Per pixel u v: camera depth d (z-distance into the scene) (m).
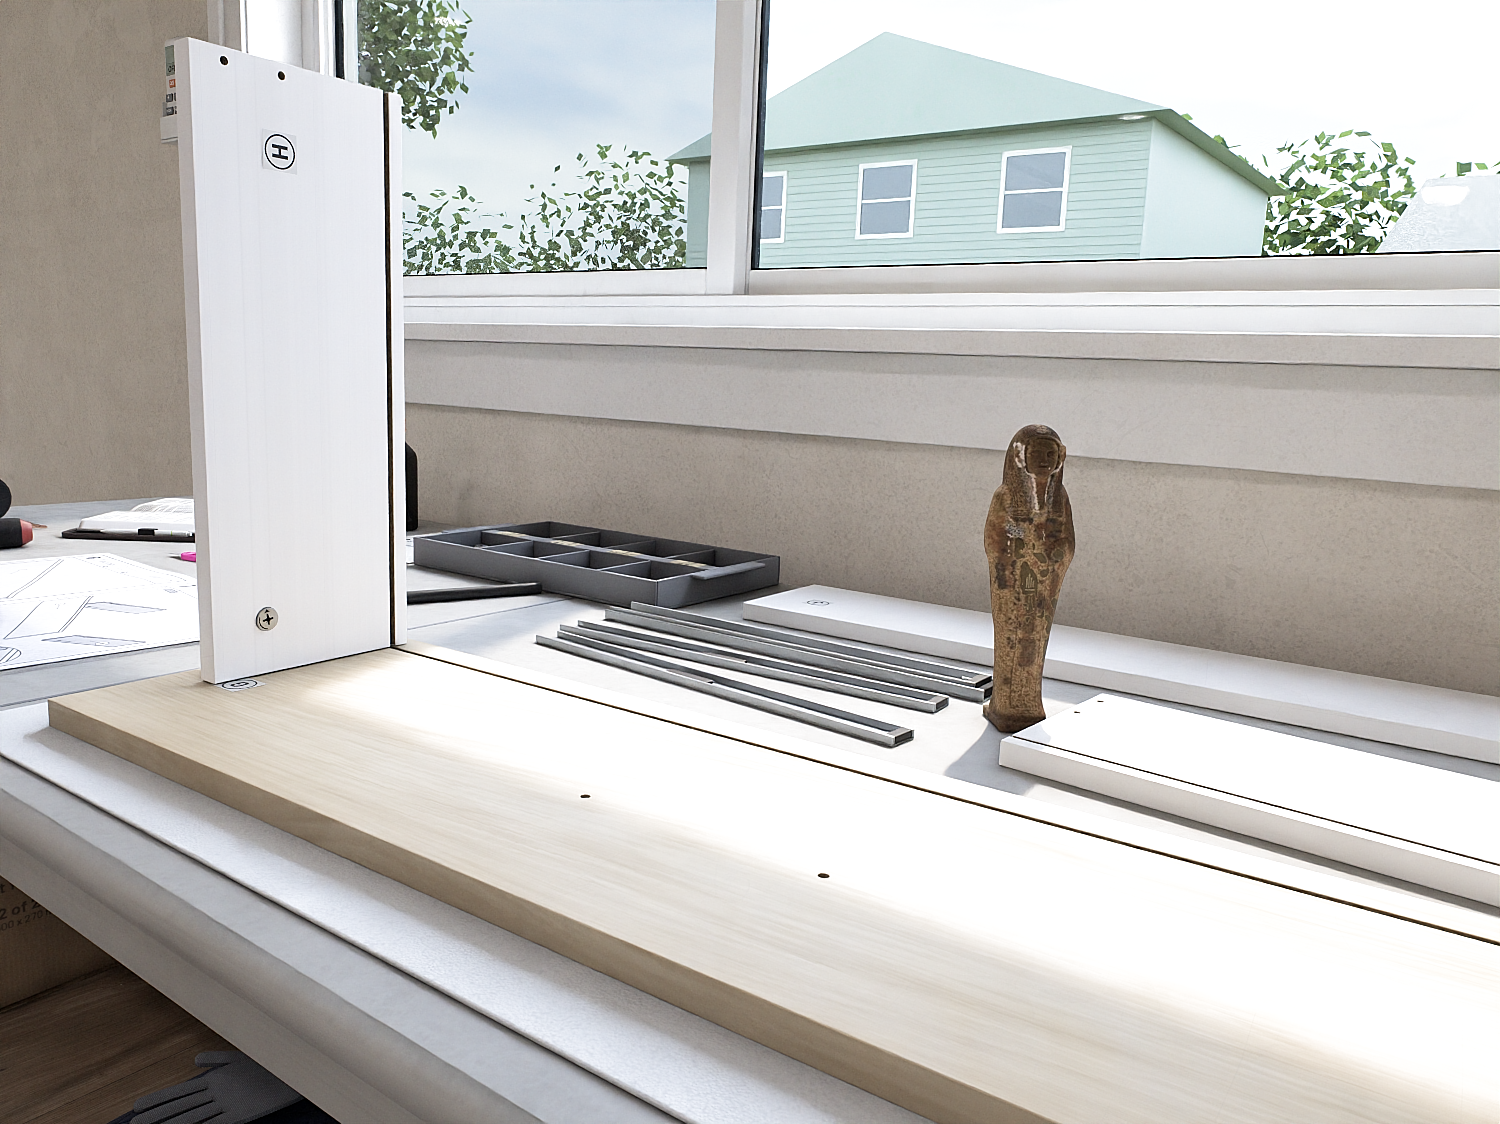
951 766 0.629
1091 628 1.007
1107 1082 0.320
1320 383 0.860
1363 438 0.846
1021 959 0.386
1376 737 0.708
